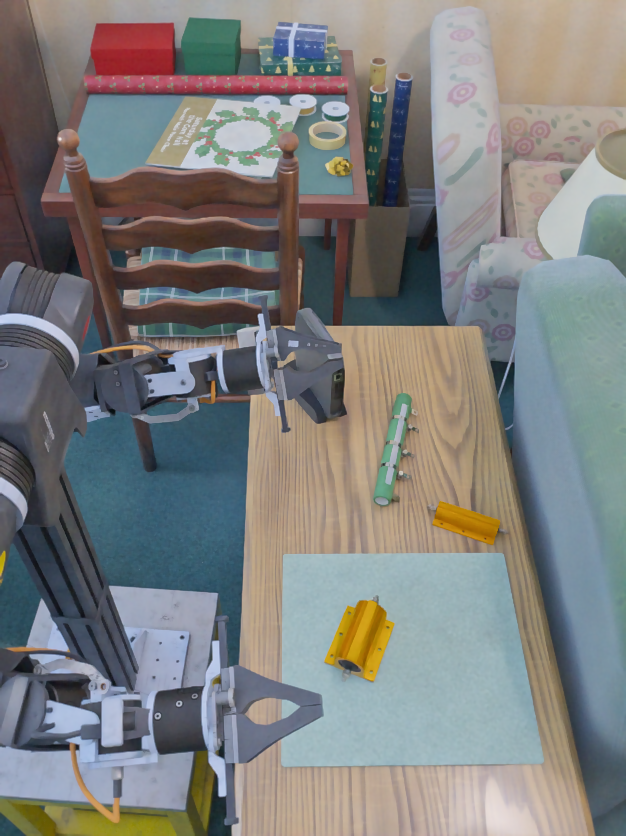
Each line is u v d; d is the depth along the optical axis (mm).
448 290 2117
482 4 2270
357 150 1980
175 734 700
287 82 2112
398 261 2543
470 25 1998
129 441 2246
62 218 2584
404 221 2423
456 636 1126
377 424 1376
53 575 966
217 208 1842
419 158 2651
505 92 2476
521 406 1397
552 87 2466
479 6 2274
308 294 2661
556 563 1230
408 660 1102
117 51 2115
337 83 2118
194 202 1463
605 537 914
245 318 1741
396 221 2422
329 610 1147
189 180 1421
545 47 2369
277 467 1312
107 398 1017
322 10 2275
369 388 1429
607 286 1130
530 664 1105
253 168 1876
